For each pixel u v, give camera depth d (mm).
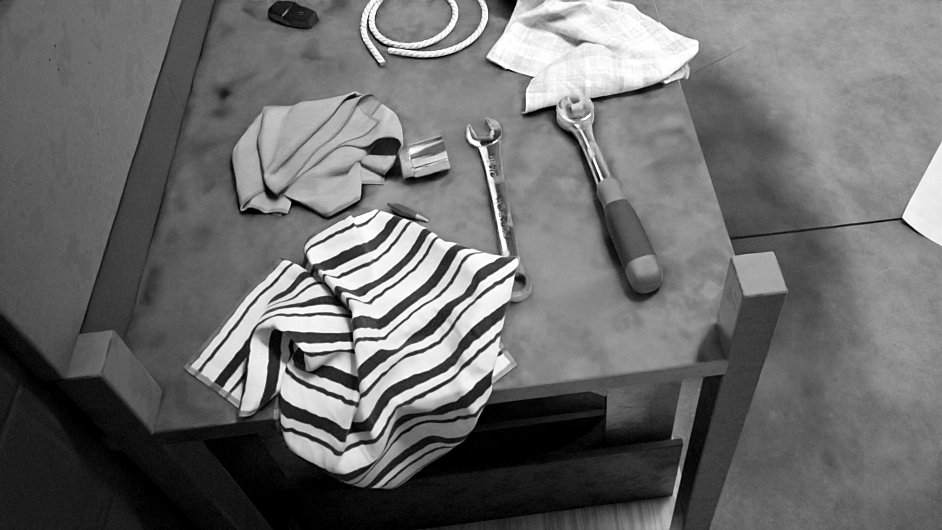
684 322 809
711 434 899
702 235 878
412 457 803
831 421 1585
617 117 1000
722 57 2292
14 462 629
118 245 829
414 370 783
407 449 796
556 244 877
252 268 871
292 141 958
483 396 766
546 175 942
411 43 1096
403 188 937
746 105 2161
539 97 1001
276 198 930
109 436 748
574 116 975
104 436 753
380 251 877
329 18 1150
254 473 1159
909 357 1668
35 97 668
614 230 855
